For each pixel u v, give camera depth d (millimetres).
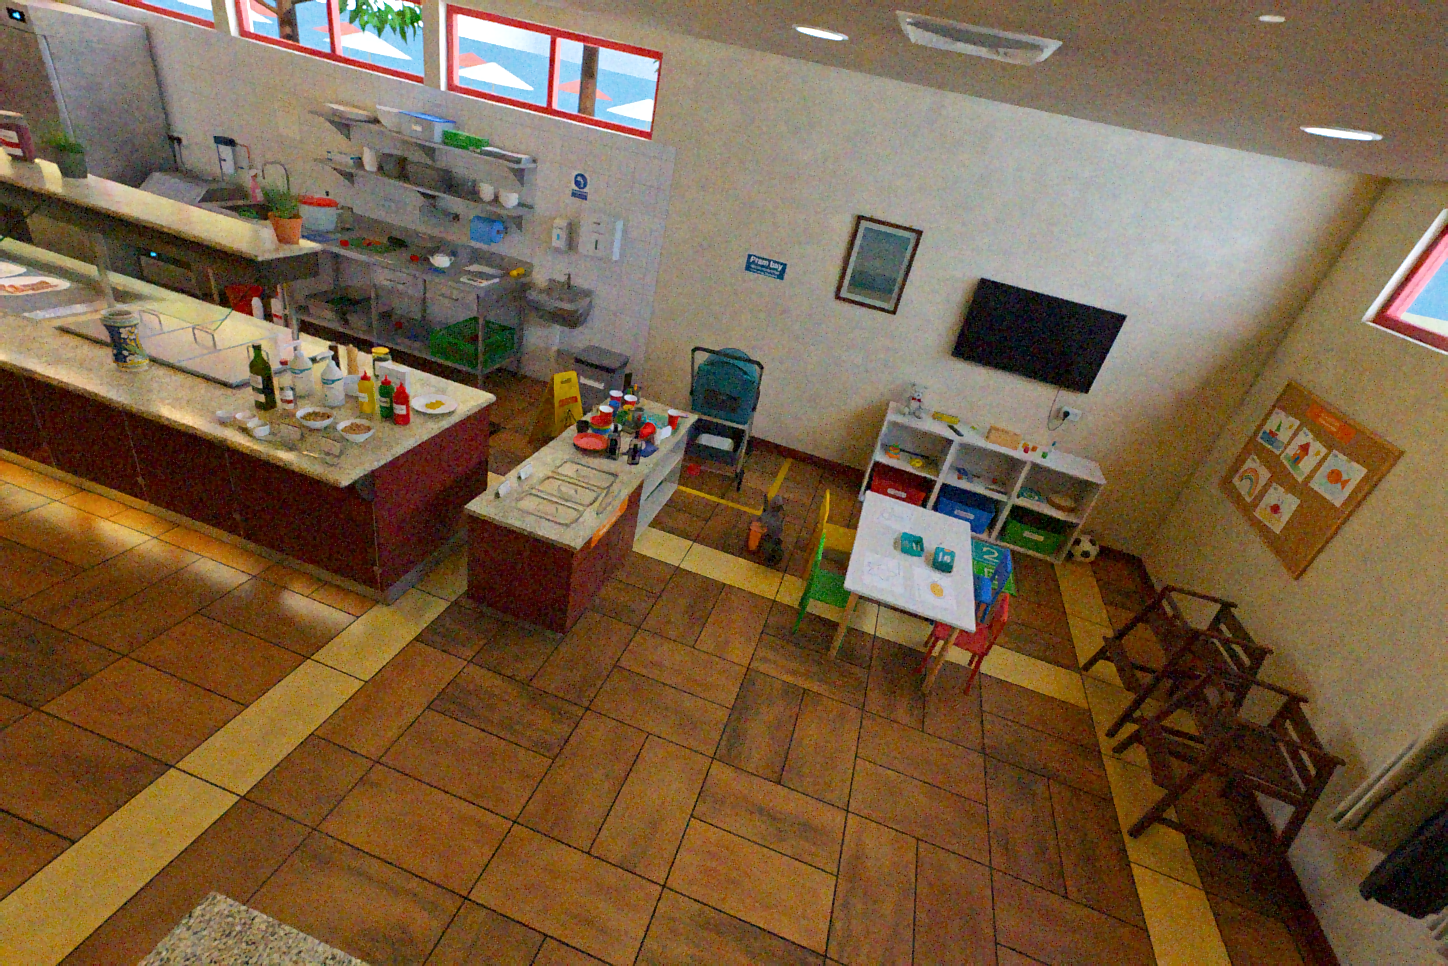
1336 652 3126
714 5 2673
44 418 3371
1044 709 3674
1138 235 4317
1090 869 2883
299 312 5732
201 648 2955
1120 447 4912
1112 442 4912
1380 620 2960
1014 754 3353
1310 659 3257
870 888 2617
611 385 5431
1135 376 4678
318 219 5543
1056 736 3517
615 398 4273
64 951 2003
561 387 4755
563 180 5218
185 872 2219
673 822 2691
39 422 3396
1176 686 3933
